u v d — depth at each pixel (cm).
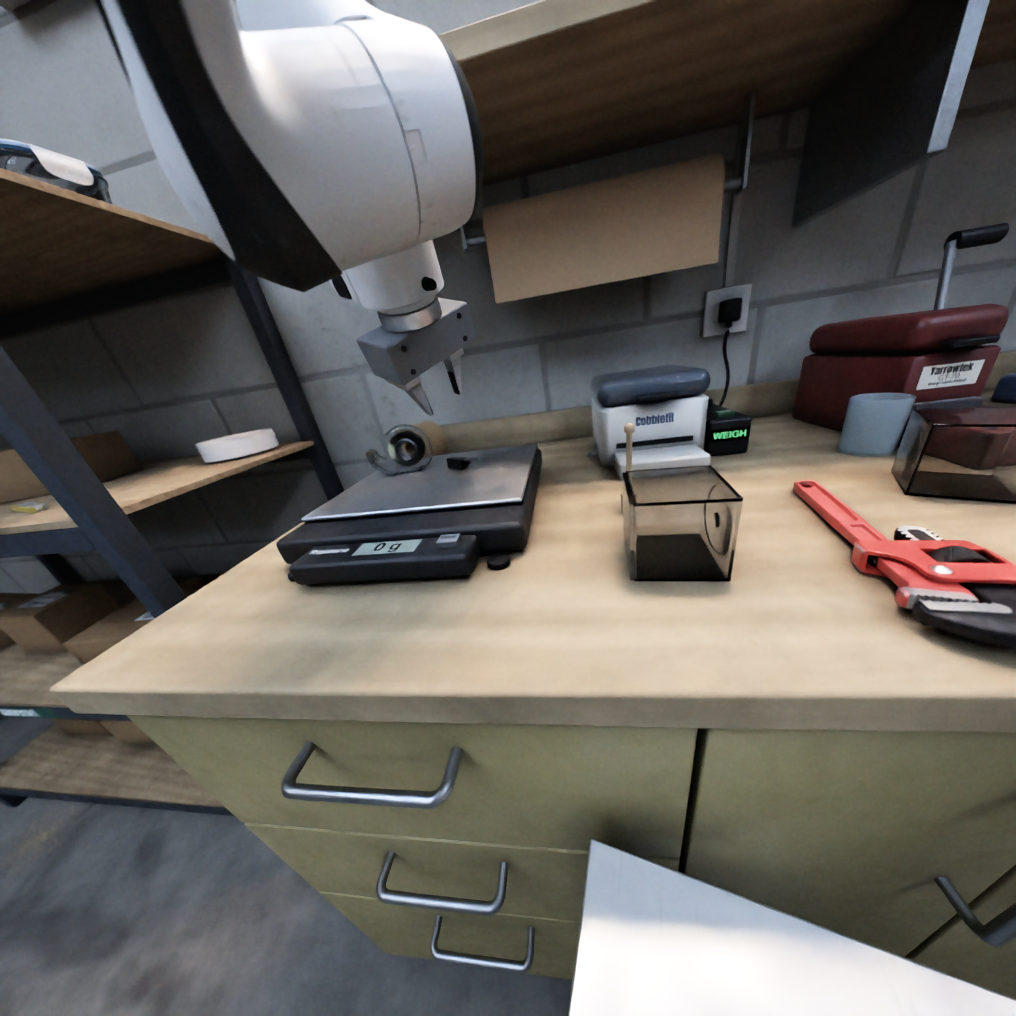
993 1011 18.3
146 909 78.0
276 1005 63.0
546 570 31.5
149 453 94.8
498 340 72.4
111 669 27.5
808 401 61.9
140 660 28.0
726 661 20.3
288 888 78.1
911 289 61.5
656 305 66.6
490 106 42.1
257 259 17.7
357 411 82.8
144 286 73.1
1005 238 57.0
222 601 34.8
